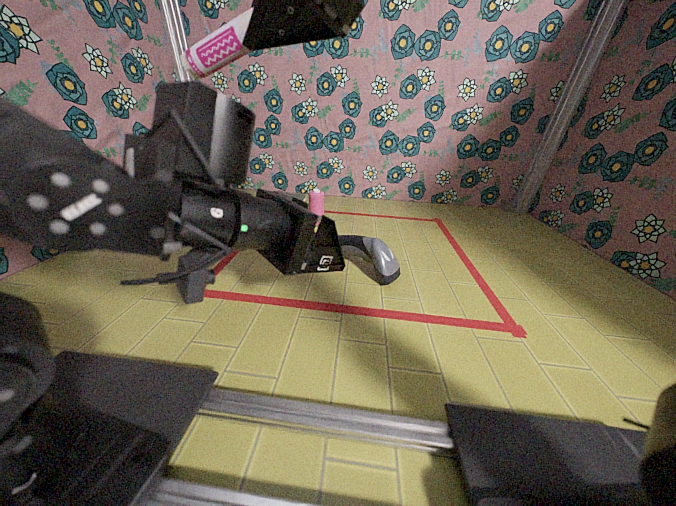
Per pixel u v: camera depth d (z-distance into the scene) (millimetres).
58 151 116
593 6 584
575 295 427
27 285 394
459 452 196
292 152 841
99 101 526
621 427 218
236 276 438
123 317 342
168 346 303
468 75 678
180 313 353
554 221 699
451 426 213
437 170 815
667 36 471
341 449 216
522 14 605
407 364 294
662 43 478
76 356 258
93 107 516
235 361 288
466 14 616
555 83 665
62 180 114
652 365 306
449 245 581
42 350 136
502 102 700
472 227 687
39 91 429
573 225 637
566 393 269
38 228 114
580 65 616
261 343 312
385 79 705
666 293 437
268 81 742
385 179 851
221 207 197
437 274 469
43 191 111
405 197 875
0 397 123
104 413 211
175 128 160
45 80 435
